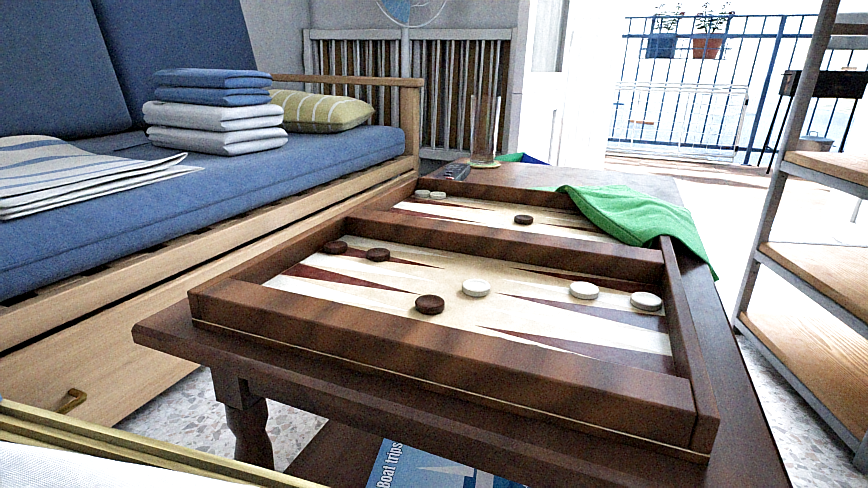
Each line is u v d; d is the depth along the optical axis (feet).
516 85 5.264
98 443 0.778
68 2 4.162
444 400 1.050
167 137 3.915
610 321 1.343
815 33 3.156
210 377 3.246
